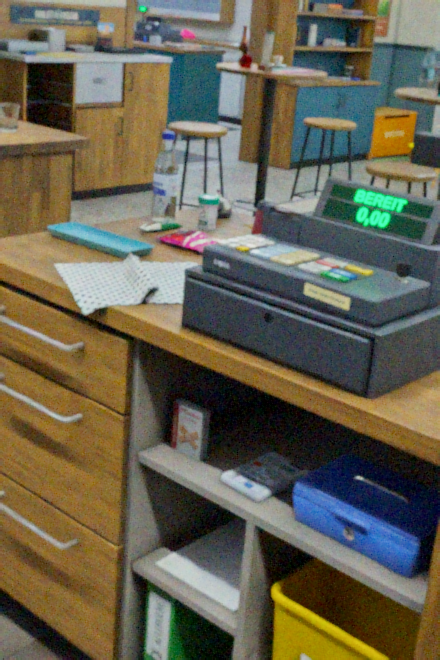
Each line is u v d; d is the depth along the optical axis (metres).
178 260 2.047
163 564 1.884
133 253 2.024
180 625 1.893
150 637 1.929
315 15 8.810
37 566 2.083
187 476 1.734
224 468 1.774
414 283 1.480
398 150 9.845
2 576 2.197
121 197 6.908
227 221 2.435
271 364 1.511
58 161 3.497
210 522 2.058
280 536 1.592
